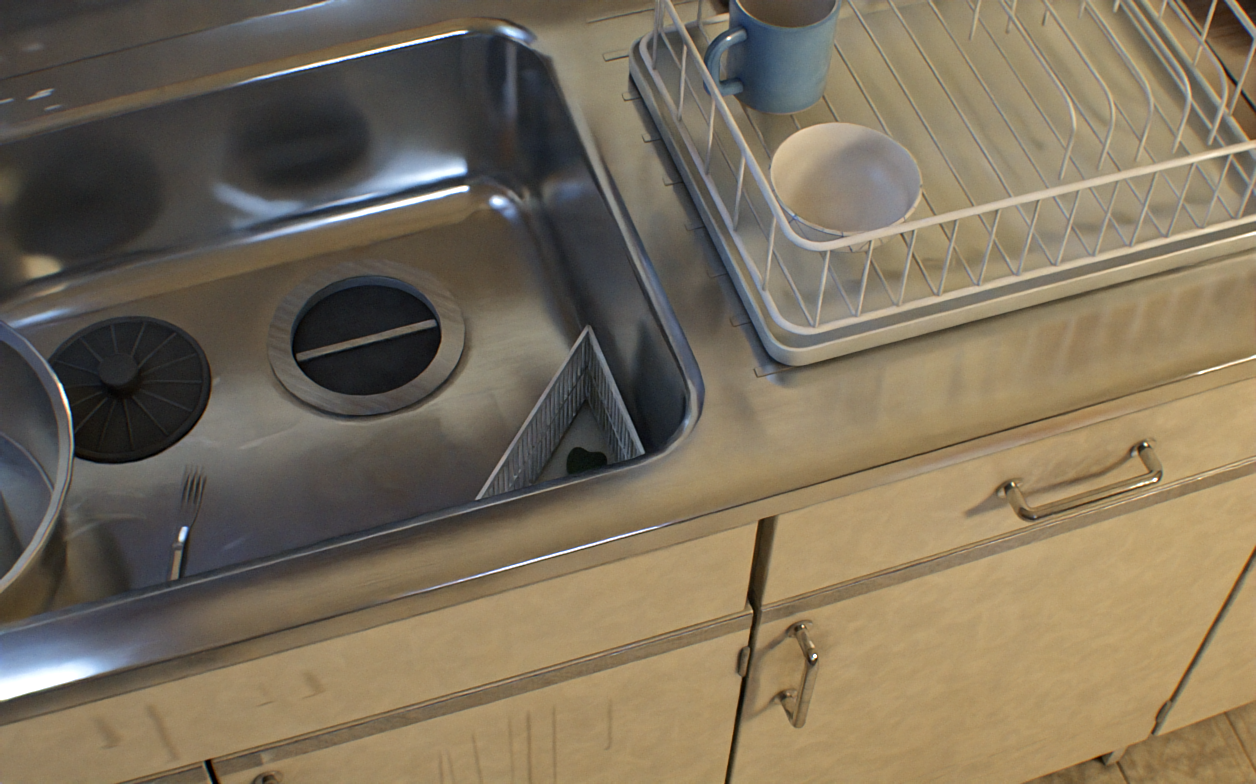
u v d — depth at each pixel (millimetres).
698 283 1386
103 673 1187
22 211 1527
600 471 1290
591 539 1256
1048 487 1436
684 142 1462
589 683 1439
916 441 1308
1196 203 1442
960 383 1339
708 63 1377
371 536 1253
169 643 1200
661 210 1426
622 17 1550
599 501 1273
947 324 1358
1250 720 2117
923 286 1384
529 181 1655
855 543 1401
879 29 1544
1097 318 1377
